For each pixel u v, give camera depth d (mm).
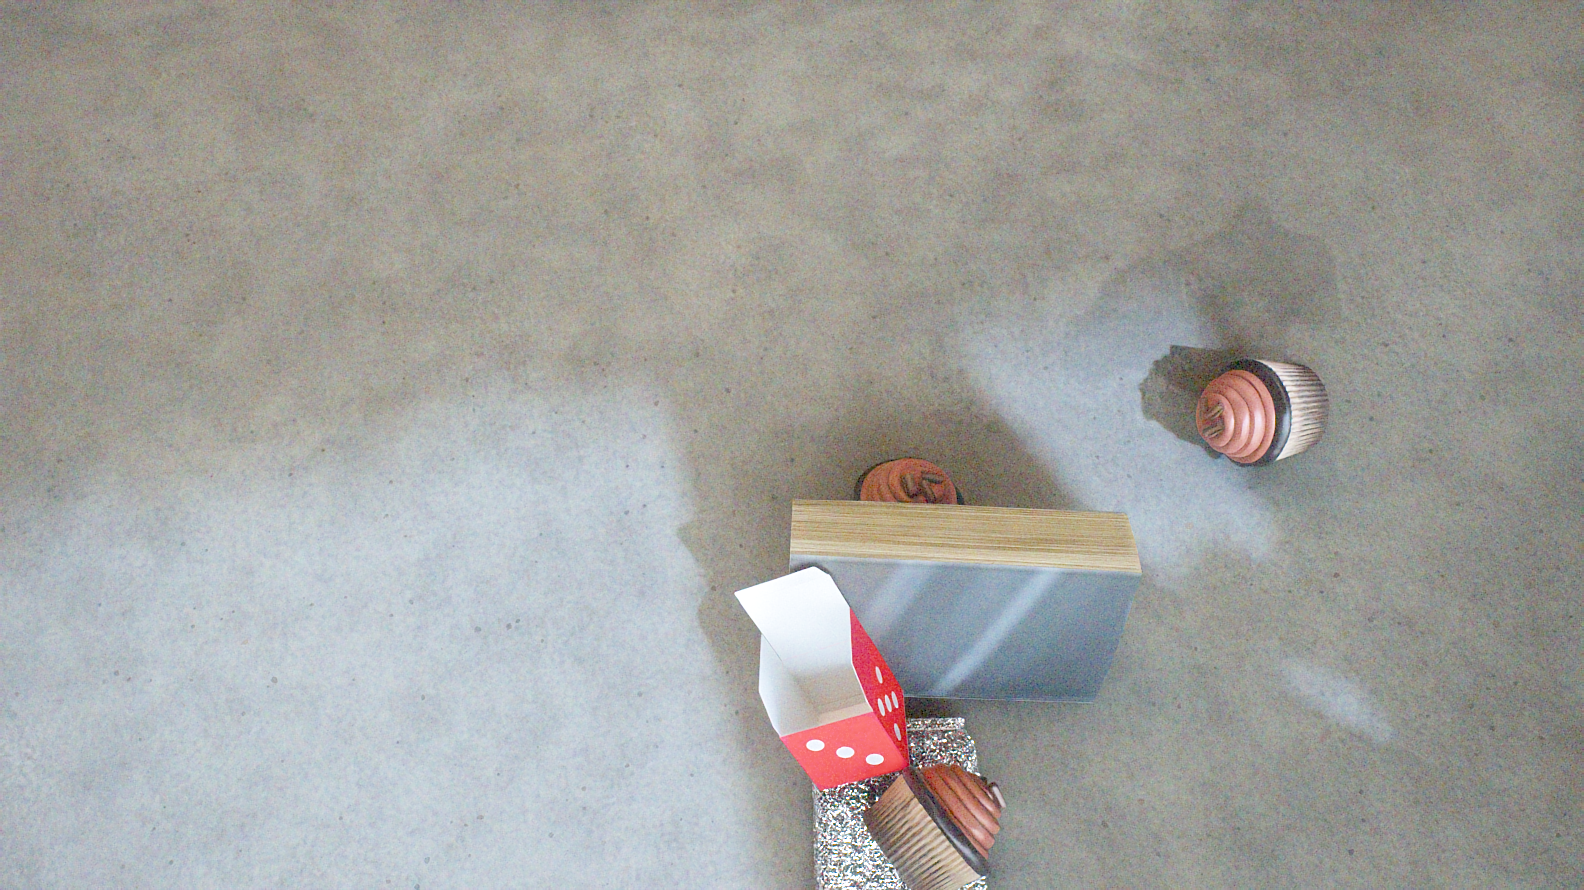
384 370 660
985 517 544
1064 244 687
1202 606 620
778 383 659
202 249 683
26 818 583
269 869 576
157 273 678
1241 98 720
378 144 706
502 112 714
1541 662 612
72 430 647
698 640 613
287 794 587
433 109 714
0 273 678
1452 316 674
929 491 568
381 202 694
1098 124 713
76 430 647
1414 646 614
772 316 672
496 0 740
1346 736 599
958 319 672
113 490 637
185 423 649
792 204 695
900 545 529
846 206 694
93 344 664
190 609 616
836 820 567
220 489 637
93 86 718
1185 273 682
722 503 636
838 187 698
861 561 525
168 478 639
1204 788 591
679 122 712
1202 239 689
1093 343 667
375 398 654
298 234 687
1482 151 709
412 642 612
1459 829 585
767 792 589
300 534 630
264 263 680
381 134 708
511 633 613
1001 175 702
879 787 572
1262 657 612
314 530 630
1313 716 602
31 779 589
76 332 666
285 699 602
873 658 547
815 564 527
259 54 726
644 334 668
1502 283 681
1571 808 589
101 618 615
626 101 717
